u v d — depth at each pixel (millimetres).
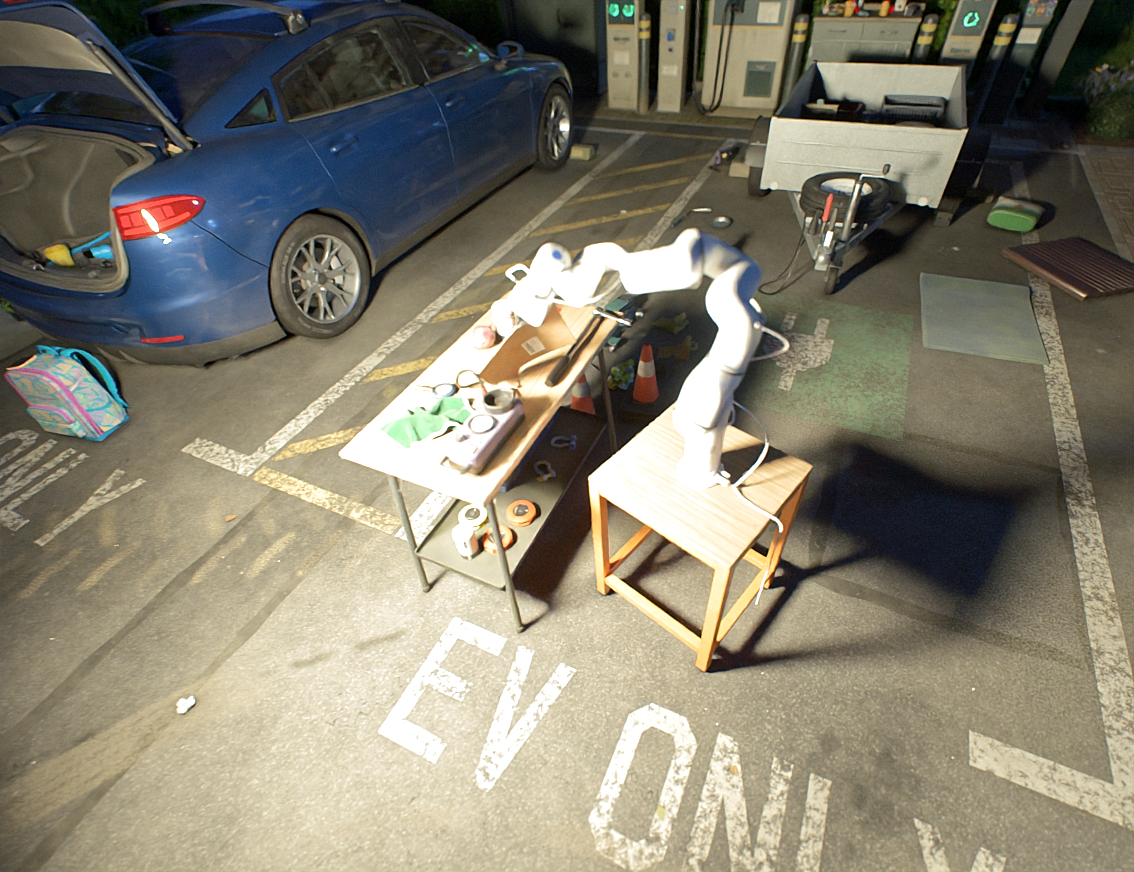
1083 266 3352
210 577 2144
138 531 2325
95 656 1936
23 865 1513
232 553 2220
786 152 3468
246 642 1945
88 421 2660
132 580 2153
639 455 1605
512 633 1917
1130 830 1442
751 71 5604
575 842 1486
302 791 1606
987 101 5256
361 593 2060
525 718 1715
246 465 2570
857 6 5221
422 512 2317
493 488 1392
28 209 3120
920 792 1525
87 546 2283
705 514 1443
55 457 2679
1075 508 2161
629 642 1872
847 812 1502
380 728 1717
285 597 2064
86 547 2280
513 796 1569
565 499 2328
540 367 1733
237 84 2666
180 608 2054
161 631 1992
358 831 1529
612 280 3608
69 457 2673
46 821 1586
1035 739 1603
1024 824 1463
